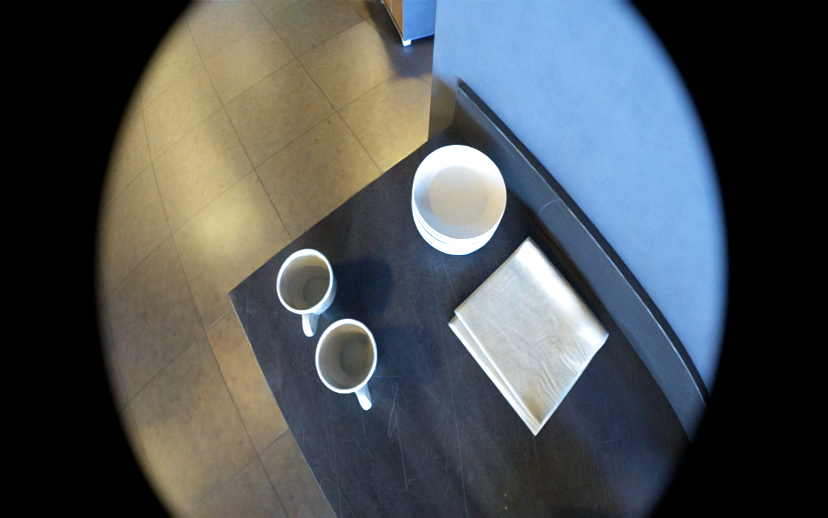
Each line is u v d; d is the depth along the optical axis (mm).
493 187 462
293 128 1694
